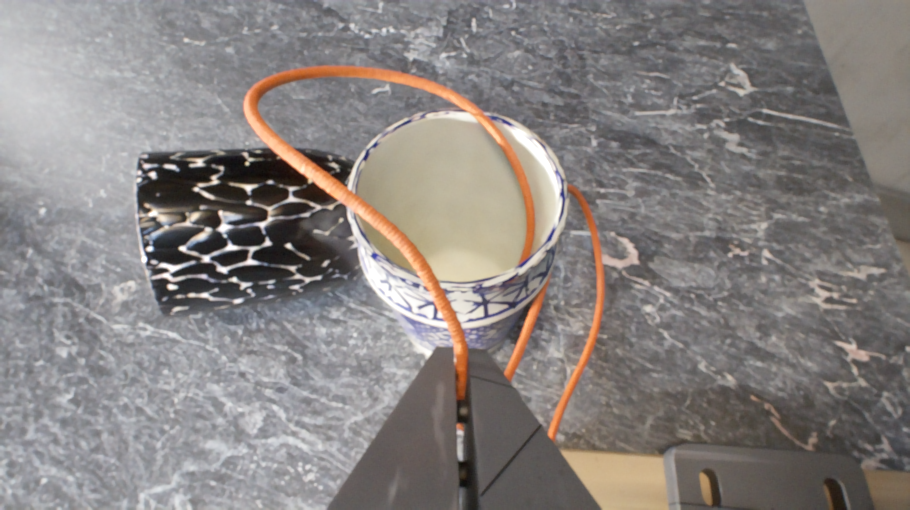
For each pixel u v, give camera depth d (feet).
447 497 0.311
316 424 0.807
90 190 1.014
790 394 0.829
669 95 1.132
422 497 0.309
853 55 3.104
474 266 0.902
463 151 0.712
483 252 0.883
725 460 0.716
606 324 0.884
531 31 1.229
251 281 0.736
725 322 0.886
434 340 0.733
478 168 0.734
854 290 0.913
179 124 1.094
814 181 1.023
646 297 0.907
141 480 0.771
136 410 0.818
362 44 1.208
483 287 0.550
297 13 1.258
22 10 1.258
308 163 0.421
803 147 1.063
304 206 0.733
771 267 0.935
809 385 0.836
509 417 0.391
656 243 0.958
